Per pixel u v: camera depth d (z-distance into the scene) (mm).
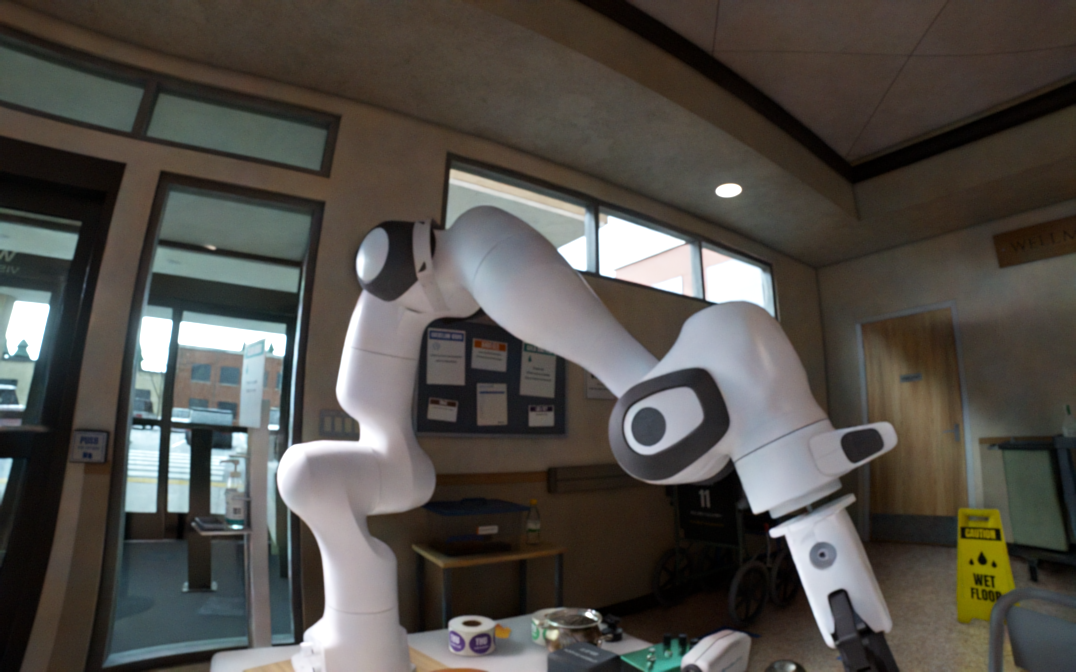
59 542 1423
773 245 4401
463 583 2317
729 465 482
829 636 291
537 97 2455
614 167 3160
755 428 373
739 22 2469
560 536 2679
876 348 4327
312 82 2225
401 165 2517
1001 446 2898
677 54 2540
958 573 2206
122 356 1646
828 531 317
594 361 578
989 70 2529
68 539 1438
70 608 1408
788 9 2316
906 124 3189
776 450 356
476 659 790
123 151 1733
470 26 1941
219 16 1708
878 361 4294
